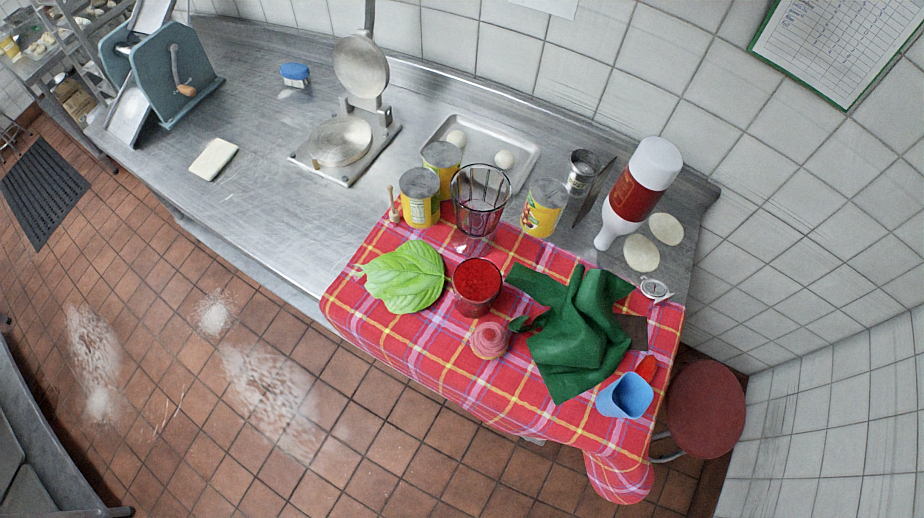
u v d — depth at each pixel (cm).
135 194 180.6
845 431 66.5
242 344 144.0
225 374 137.6
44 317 141.1
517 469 125.8
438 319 67.2
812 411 82.9
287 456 124.5
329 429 130.5
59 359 131.7
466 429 132.6
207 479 116.9
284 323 149.4
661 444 128.8
